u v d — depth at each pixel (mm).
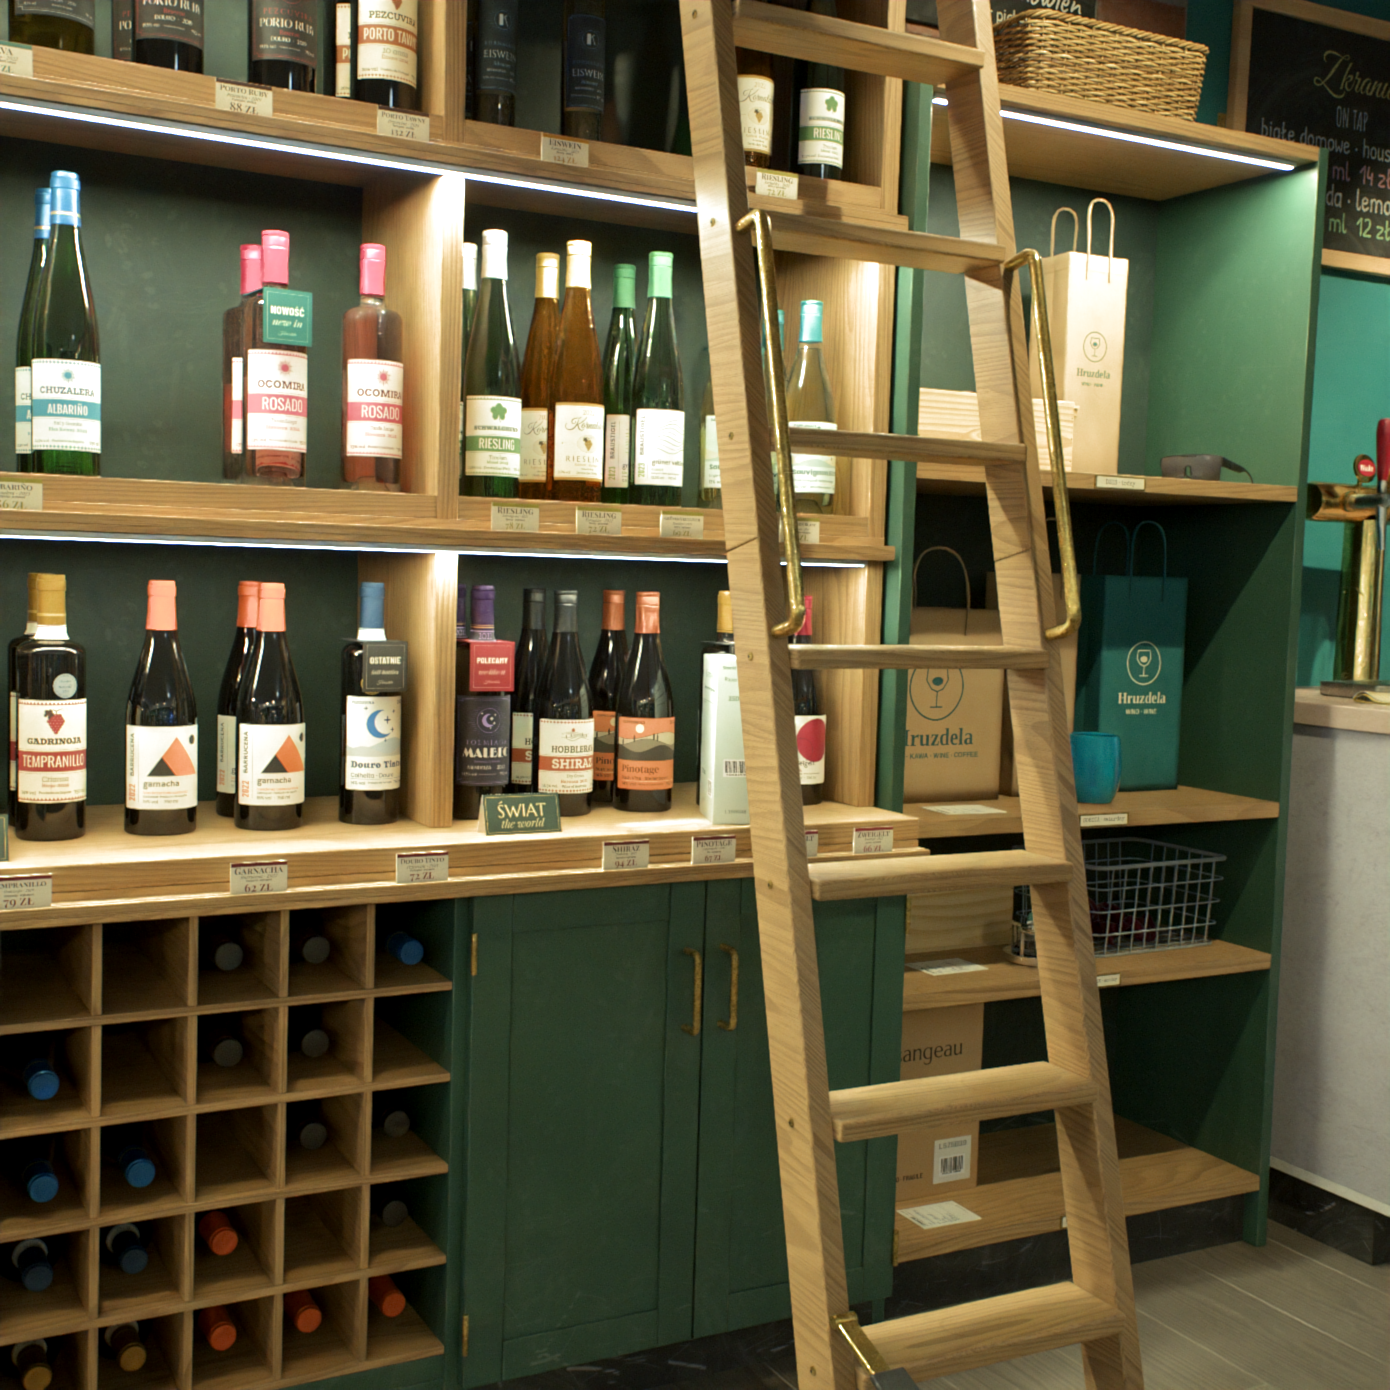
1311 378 2698
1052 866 1895
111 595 2182
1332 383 3225
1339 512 3031
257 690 2014
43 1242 1933
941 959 2646
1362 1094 2725
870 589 2364
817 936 2240
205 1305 1909
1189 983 2921
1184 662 2924
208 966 2029
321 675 2322
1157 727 2837
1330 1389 2316
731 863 2132
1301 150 2648
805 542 2284
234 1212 2118
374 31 2007
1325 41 3130
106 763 2196
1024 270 2843
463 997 2024
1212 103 3024
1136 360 2976
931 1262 2513
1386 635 3354
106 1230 1971
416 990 1998
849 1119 1725
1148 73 2547
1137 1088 3036
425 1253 2048
